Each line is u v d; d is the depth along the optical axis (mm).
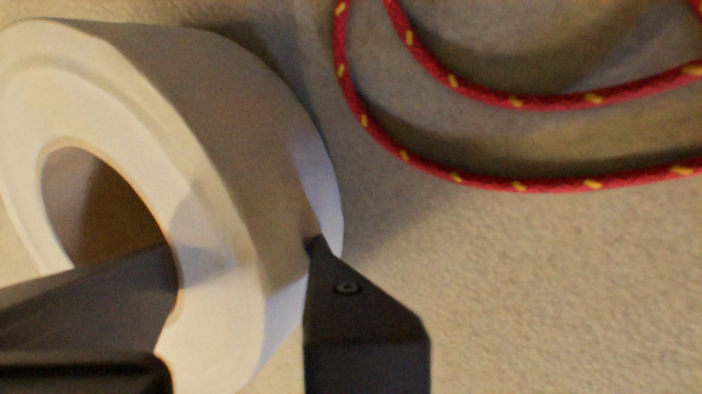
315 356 53
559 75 96
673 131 90
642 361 114
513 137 107
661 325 108
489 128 109
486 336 137
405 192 129
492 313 132
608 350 118
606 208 103
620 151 96
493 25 98
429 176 123
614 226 103
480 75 104
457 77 104
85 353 50
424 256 136
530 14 94
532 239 115
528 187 105
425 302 143
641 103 90
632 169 95
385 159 128
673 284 102
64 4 173
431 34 106
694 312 103
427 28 106
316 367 54
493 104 102
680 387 112
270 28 129
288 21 125
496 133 108
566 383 129
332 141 135
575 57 93
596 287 112
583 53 92
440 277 136
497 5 96
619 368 118
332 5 116
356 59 119
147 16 153
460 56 105
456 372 150
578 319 118
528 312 125
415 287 143
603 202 102
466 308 136
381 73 117
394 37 111
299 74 131
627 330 113
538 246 115
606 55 90
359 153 132
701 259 97
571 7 90
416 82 113
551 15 92
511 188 108
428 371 54
